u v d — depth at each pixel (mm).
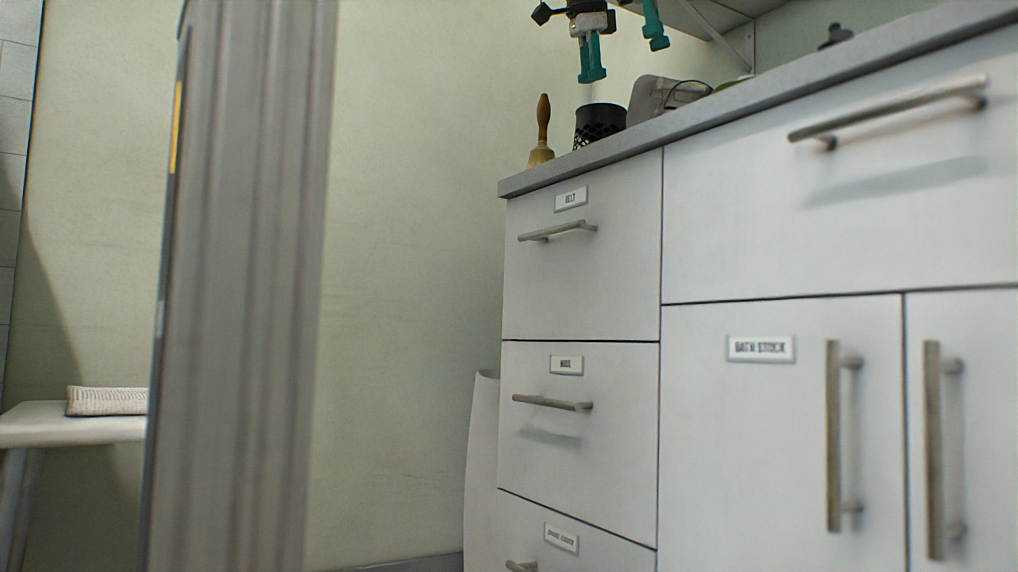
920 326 552
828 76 622
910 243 564
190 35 541
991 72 520
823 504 615
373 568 1430
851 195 613
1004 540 490
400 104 1535
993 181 513
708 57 1479
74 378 1170
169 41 1280
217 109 503
